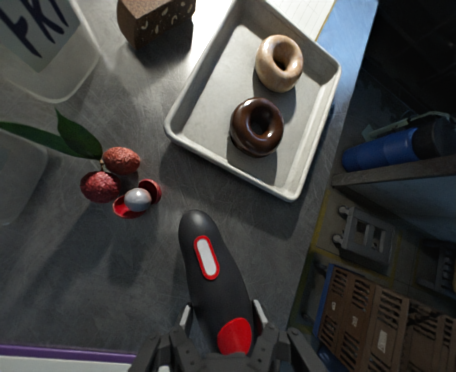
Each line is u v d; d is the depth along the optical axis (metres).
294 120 0.247
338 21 0.292
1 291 0.146
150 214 0.185
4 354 0.142
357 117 1.576
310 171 0.253
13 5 0.101
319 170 0.259
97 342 0.164
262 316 0.135
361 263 1.476
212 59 0.209
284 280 0.229
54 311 0.156
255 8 0.228
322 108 0.248
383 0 1.479
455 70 1.657
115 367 0.163
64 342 0.156
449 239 1.543
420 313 1.017
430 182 0.890
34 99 0.161
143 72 0.192
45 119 0.163
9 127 0.107
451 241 1.571
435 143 0.918
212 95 0.212
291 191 0.226
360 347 0.869
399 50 1.835
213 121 0.210
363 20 0.311
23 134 0.113
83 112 0.172
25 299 0.150
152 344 0.107
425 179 0.883
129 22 0.163
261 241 0.222
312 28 0.267
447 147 0.941
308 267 1.308
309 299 1.294
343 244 1.242
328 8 0.280
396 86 1.781
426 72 1.964
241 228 0.215
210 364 0.093
